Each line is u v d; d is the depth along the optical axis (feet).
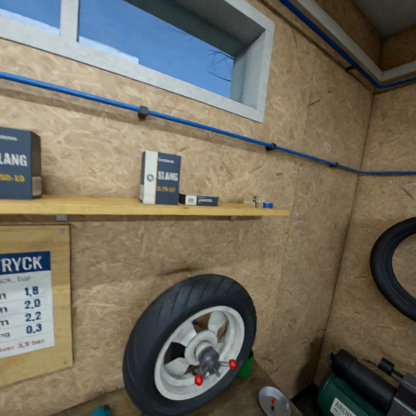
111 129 1.717
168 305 1.402
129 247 1.984
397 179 3.637
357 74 3.520
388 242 3.269
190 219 2.285
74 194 1.664
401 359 3.508
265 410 2.017
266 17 2.298
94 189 1.734
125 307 2.074
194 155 2.165
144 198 1.541
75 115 1.567
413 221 2.993
